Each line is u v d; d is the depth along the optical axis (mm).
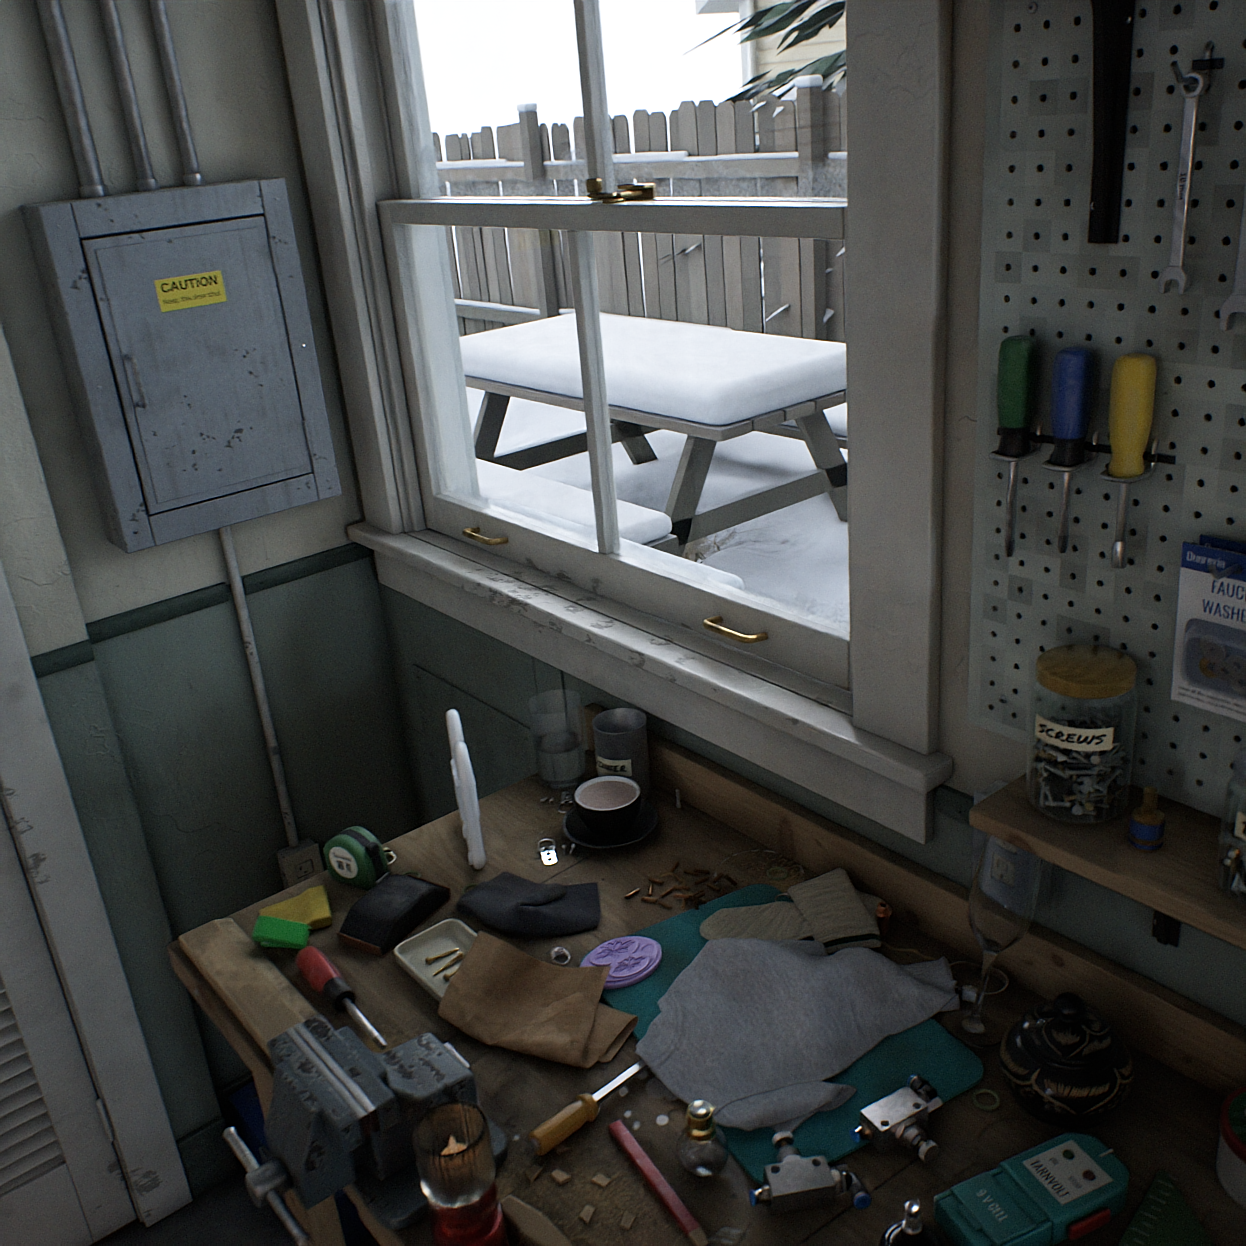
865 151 1086
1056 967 1208
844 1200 1033
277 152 1923
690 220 1365
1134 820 991
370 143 1868
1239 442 904
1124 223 920
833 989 1213
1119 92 890
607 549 1702
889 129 1059
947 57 1009
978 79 1002
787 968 1231
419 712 2272
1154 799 981
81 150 1719
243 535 2051
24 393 1784
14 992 1936
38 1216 2063
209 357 1842
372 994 1329
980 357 1056
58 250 1679
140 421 1803
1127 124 896
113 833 1969
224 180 1883
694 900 1404
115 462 1799
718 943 1278
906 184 1063
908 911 1353
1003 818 1056
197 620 2039
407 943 1378
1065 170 944
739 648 1533
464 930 1395
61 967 1962
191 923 2177
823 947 1305
